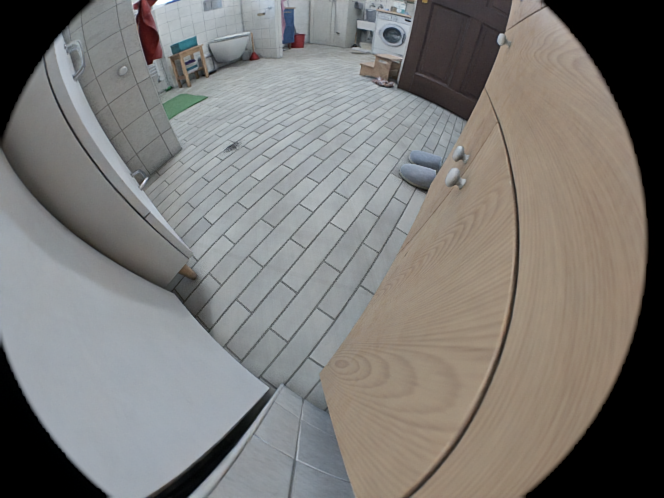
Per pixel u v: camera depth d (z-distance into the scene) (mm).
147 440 52
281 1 1131
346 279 566
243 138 877
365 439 75
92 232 188
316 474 121
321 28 2258
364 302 536
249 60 1870
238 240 616
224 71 1635
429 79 1118
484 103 253
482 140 202
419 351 107
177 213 660
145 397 91
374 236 635
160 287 367
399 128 973
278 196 700
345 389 175
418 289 191
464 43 674
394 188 739
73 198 135
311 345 479
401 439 55
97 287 143
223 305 517
